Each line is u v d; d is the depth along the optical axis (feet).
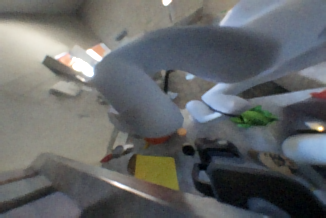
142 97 0.217
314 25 0.182
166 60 0.322
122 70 0.222
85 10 7.065
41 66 4.391
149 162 1.392
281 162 0.859
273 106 1.405
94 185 0.531
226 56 0.242
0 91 3.183
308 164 0.803
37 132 3.231
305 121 1.152
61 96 4.713
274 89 2.576
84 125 4.684
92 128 4.993
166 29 0.208
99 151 5.000
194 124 1.847
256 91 2.777
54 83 4.628
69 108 4.855
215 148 1.067
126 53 0.225
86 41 7.442
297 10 0.183
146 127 0.214
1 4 3.568
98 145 4.964
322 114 1.070
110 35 8.879
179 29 0.208
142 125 0.216
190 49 0.262
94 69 0.223
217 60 0.268
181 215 0.294
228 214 0.281
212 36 0.208
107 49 10.062
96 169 0.680
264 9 0.293
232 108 0.741
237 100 0.746
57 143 3.582
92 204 0.464
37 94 3.963
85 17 7.483
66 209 0.467
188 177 1.369
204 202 0.332
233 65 0.257
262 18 0.205
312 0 0.183
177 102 5.813
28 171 1.020
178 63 0.352
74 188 0.592
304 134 0.992
